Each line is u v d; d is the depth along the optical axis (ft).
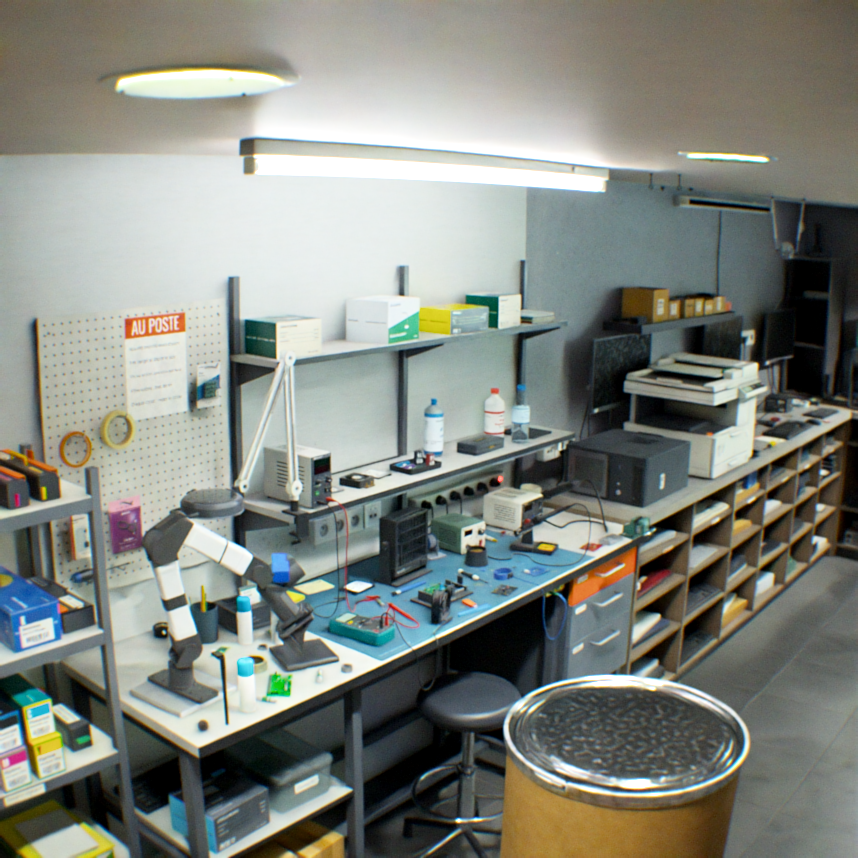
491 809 11.254
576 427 14.352
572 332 13.901
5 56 2.708
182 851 8.404
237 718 7.459
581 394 14.327
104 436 8.136
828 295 19.697
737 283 18.287
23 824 7.692
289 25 2.529
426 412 11.198
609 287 14.527
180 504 8.191
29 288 7.585
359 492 9.868
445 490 11.956
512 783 7.161
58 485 6.880
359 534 11.108
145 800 8.296
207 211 8.854
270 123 5.617
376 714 11.810
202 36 2.646
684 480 13.401
